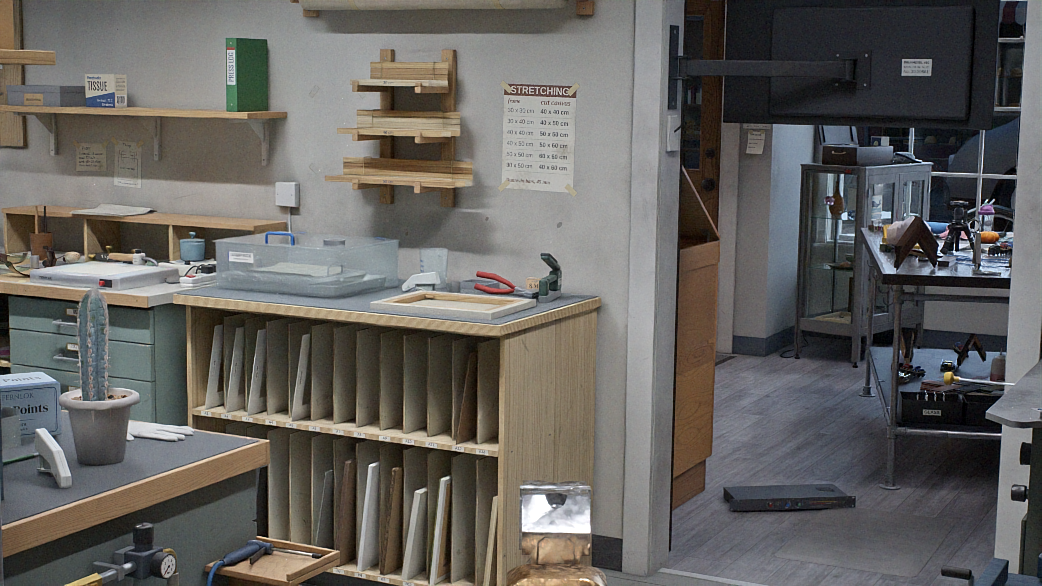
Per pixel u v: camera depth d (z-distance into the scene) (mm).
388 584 4737
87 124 5869
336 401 4762
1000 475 4431
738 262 9029
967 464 6536
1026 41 4258
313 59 5363
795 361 8886
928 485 6185
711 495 5989
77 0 5819
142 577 2575
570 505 3865
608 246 4932
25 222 5949
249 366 4911
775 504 5772
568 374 4799
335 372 4745
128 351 4923
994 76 4647
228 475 2849
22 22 5956
